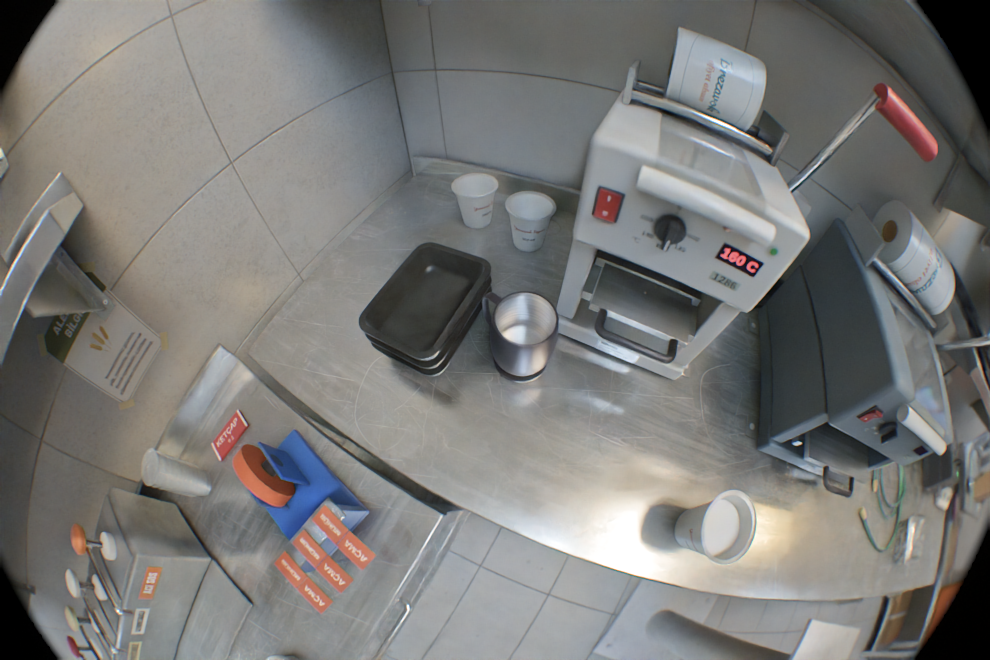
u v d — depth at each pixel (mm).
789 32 153
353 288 579
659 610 797
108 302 218
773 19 155
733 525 262
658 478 371
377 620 278
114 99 110
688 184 199
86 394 192
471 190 639
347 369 485
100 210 169
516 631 830
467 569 988
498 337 379
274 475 322
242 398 455
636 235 279
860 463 226
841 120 192
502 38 423
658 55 331
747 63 168
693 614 748
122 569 118
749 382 434
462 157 714
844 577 170
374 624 274
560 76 449
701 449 385
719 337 488
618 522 345
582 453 402
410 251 626
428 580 867
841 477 272
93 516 162
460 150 699
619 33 331
